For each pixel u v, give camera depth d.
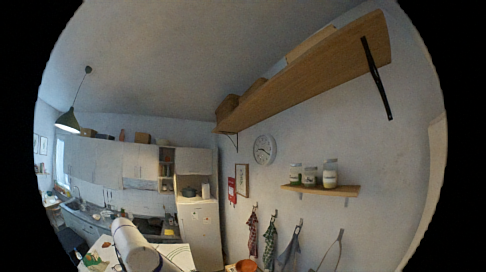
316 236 0.381
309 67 0.324
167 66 0.735
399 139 0.140
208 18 0.408
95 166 0.808
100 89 0.642
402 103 0.115
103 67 0.422
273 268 0.512
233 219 1.236
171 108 1.516
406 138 0.110
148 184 1.272
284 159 0.688
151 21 0.312
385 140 0.199
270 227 0.636
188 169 1.576
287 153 0.671
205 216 1.290
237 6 0.346
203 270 1.012
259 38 0.567
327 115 0.450
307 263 0.344
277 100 0.591
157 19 0.318
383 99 0.194
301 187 0.457
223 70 0.885
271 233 0.604
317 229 0.392
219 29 0.495
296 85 0.444
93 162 0.794
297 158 0.601
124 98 1.001
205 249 1.153
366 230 0.177
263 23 0.451
